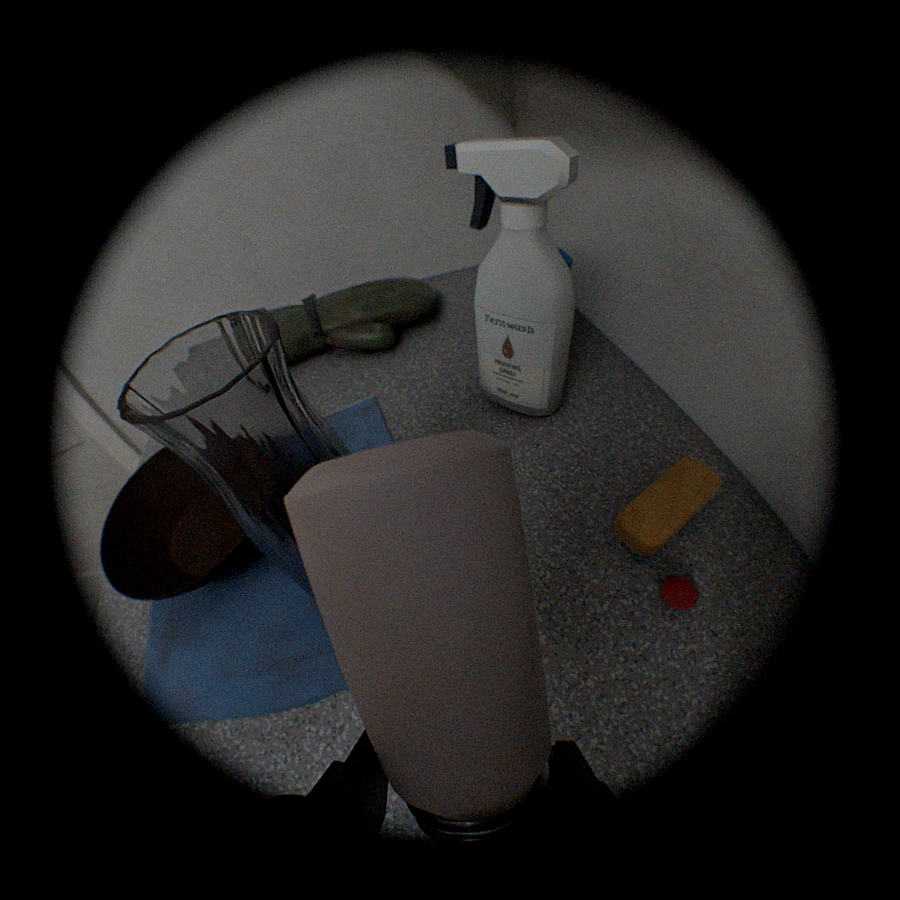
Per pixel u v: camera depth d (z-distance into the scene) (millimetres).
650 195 288
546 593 245
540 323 272
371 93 398
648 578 240
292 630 248
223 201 443
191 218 444
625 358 399
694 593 208
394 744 65
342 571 63
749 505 262
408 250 571
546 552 264
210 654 240
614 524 251
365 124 426
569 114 345
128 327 520
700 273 268
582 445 326
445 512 63
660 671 201
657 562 246
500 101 439
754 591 219
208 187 423
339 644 69
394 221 532
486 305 292
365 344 448
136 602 274
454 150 229
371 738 72
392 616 62
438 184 508
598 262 402
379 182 486
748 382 255
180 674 231
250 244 497
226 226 468
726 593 223
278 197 463
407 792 67
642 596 233
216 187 427
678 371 331
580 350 419
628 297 370
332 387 435
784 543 236
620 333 405
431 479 62
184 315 540
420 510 61
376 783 75
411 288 487
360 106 407
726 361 271
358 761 73
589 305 451
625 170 305
